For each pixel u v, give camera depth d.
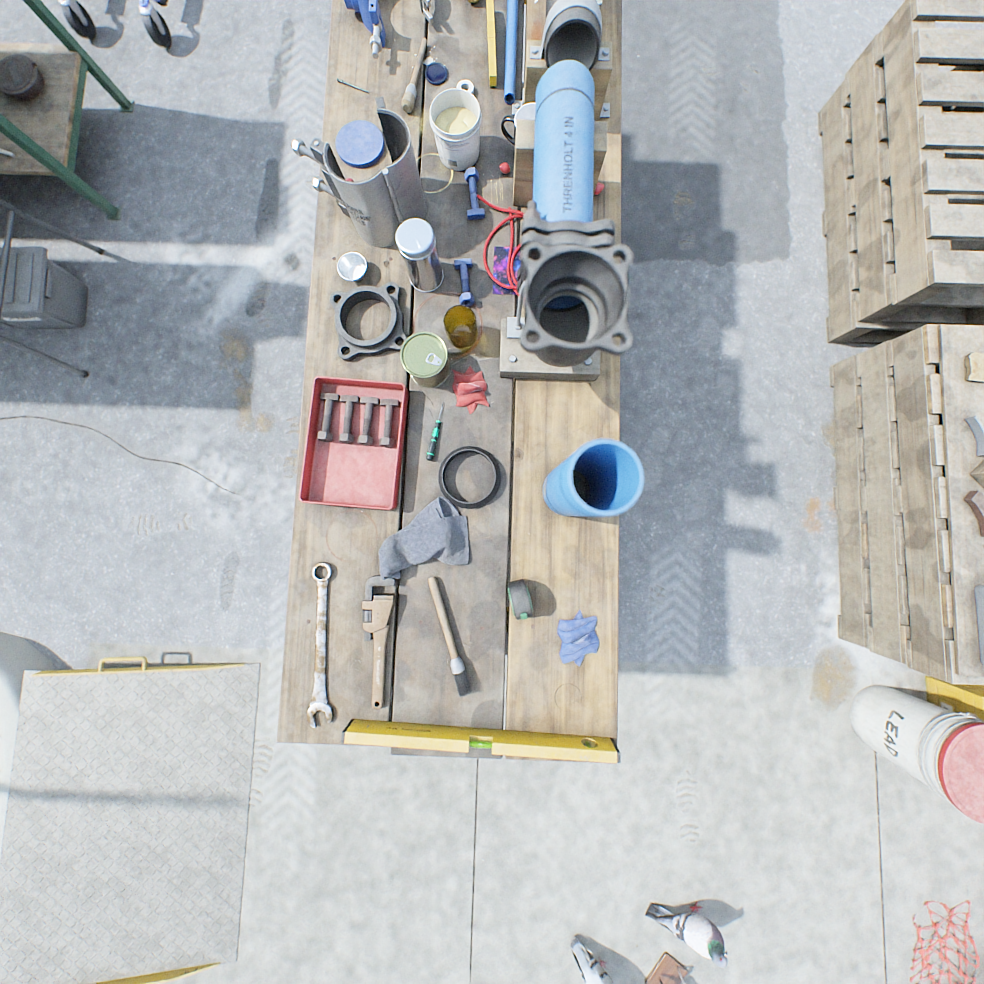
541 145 0.765
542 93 0.775
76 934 1.488
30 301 1.591
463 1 1.044
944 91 1.403
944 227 1.361
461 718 0.892
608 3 1.042
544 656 0.903
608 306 0.647
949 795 1.275
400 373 0.960
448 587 0.916
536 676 0.899
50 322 1.733
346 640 0.907
